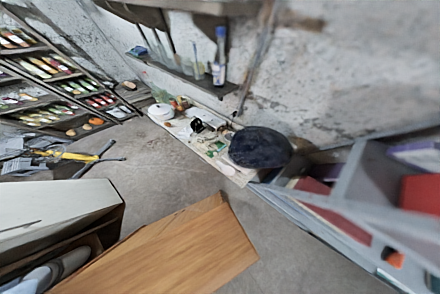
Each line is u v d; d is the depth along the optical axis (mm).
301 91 408
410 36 210
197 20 320
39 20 965
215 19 348
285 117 543
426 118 273
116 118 1937
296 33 301
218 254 551
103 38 1264
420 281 384
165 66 666
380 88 283
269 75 437
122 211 1216
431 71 224
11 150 823
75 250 839
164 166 1546
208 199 1124
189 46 583
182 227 609
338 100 359
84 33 1161
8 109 1119
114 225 1141
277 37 332
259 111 630
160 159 1609
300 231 1162
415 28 202
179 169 1527
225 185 1418
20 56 1035
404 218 161
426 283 381
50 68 1125
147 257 536
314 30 278
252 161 424
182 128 940
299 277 969
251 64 448
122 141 1778
